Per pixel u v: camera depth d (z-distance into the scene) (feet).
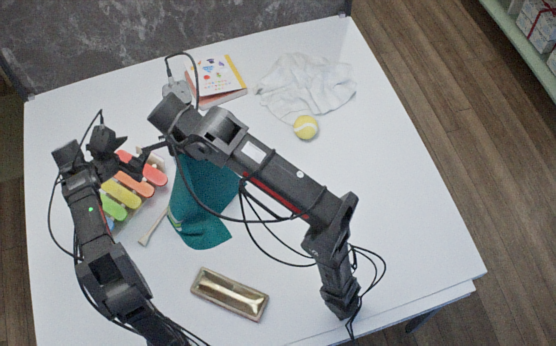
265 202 4.137
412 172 4.237
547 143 7.192
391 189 4.160
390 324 3.669
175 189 3.679
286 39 5.092
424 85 7.819
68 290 3.777
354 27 5.165
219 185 3.885
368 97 4.668
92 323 3.638
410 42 8.326
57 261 3.907
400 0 8.911
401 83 7.847
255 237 3.980
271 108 4.596
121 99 4.760
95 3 4.174
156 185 4.224
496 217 6.587
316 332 3.574
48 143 4.527
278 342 3.546
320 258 2.677
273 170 2.410
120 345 3.549
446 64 8.052
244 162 2.379
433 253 3.852
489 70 7.979
